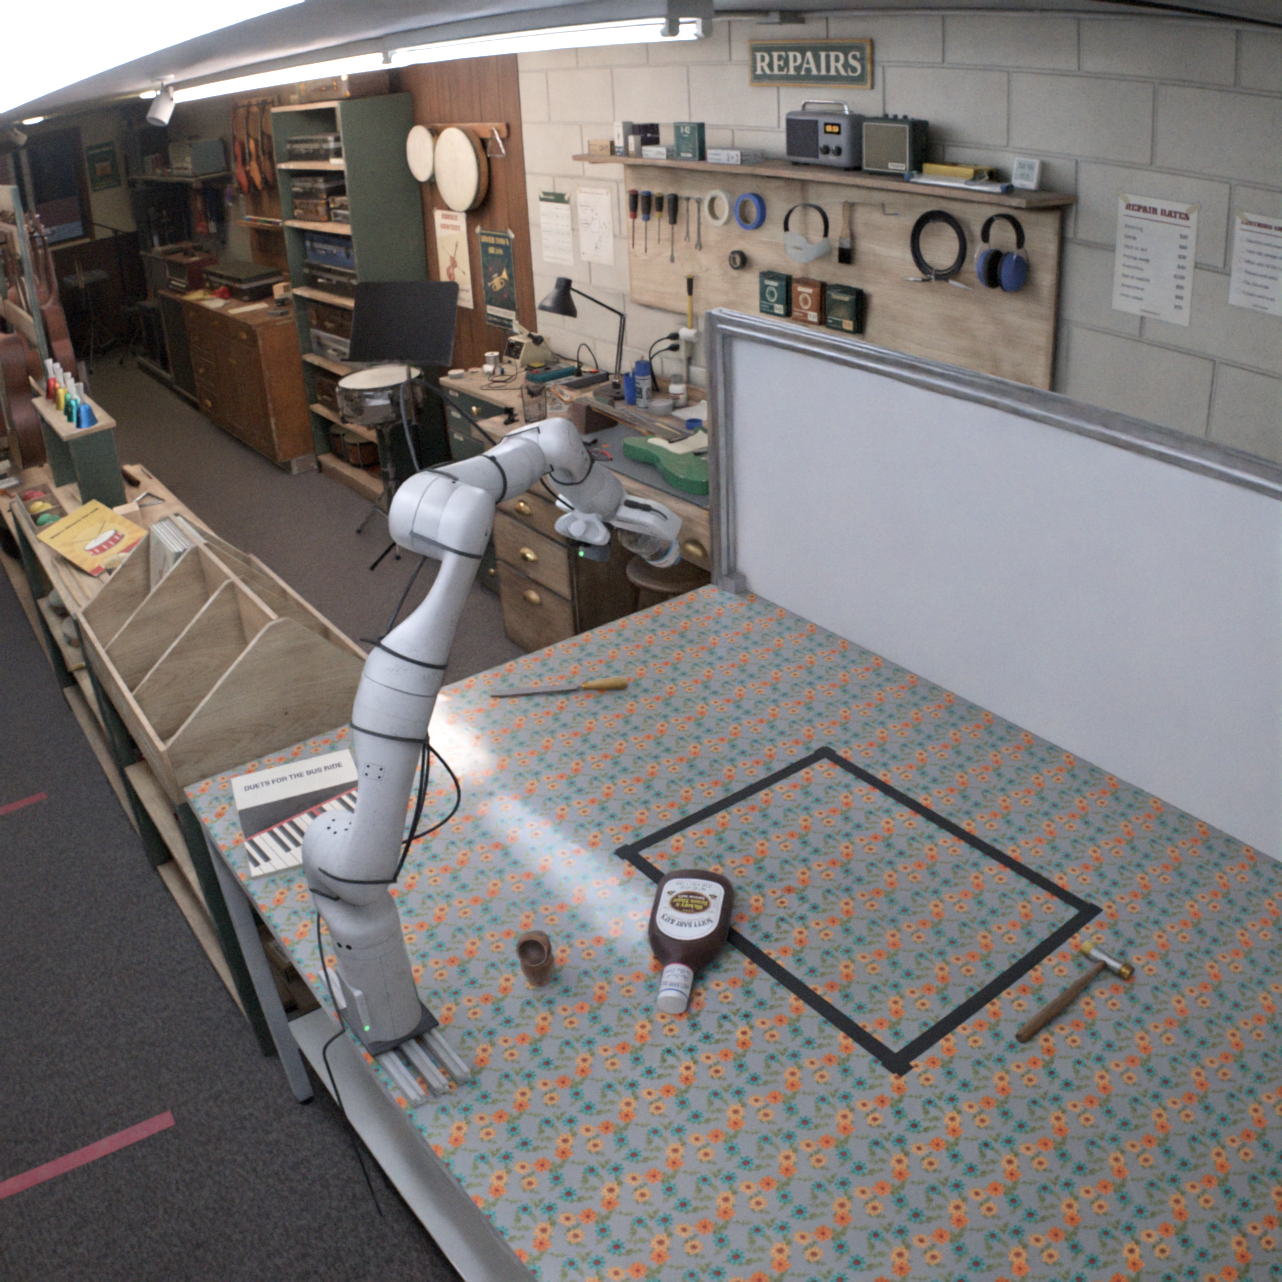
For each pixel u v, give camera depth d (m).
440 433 5.520
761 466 2.447
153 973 2.796
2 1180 2.165
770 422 2.377
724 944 1.625
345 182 4.767
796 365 2.256
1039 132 2.500
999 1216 1.174
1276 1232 1.085
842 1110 1.341
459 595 1.292
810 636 2.421
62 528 3.145
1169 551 1.690
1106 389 2.613
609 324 4.175
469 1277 1.790
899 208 2.894
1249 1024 1.379
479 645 4.314
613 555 3.727
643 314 3.993
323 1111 2.401
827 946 1.607
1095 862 1.717
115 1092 2.427
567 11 2.196
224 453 6.588
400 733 1.290
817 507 2.345
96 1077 2.466
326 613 4.620
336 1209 2.161
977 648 2.102
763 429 2.402
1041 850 1.756
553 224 4.245
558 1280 1.145
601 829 1.880
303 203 5.350
